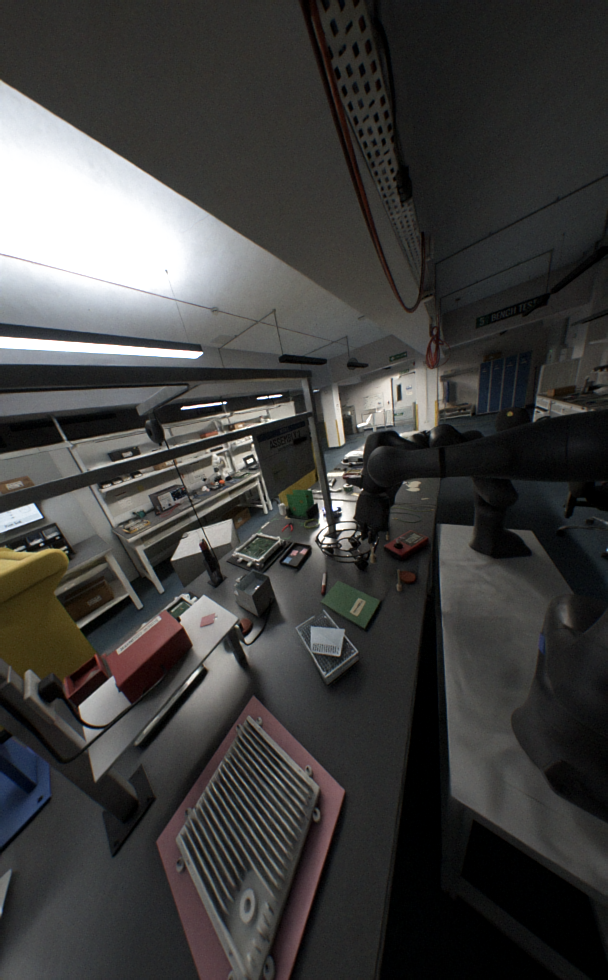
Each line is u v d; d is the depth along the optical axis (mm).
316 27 223
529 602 776
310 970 320
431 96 1096
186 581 1666
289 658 766
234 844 425
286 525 1699
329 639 751
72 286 1719
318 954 330
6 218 1159
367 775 486
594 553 1727
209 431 3778
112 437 2347
